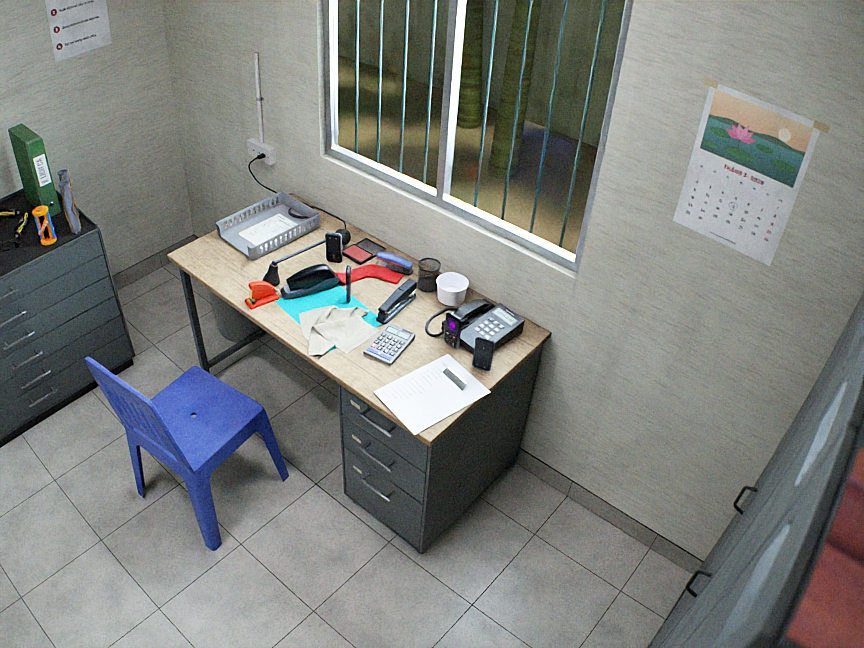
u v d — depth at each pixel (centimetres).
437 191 244.7
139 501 256.7
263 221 278.4
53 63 269.6
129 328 335.2
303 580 236.8
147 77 313.2
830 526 55.0
